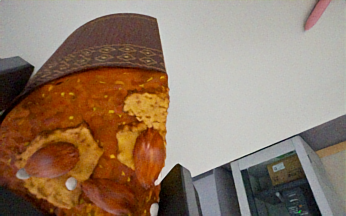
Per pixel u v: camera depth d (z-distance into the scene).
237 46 0.288
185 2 0.240
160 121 0.093
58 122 0.094
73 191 0.091
